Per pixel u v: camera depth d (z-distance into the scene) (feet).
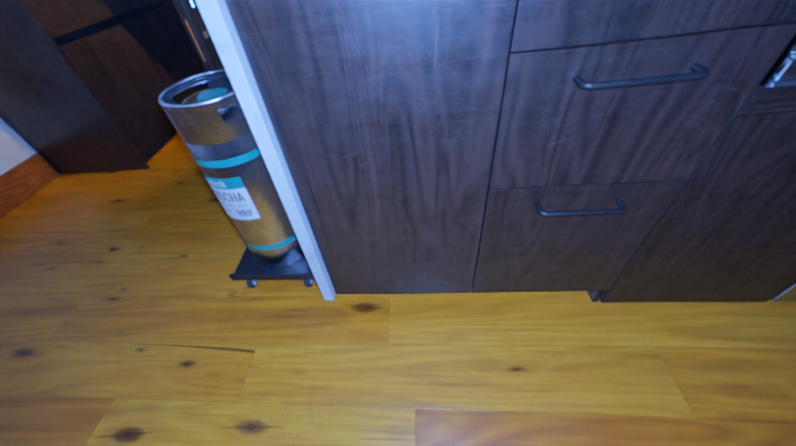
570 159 2.014
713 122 1.793
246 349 3.308
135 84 6.039
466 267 2.863
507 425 2.572
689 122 1.800
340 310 3.519
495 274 2.912
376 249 2.761
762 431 2.376
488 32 1.543
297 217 2.440
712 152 1.923
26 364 3.473
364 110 1.870
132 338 3.553
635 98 1.722
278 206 3.165
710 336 2.884
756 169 1.989
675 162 1.984
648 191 2.153
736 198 2.153
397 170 2.161
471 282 3.021
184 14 5.610
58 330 3.746
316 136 2.012
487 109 1.818
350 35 1.591
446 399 2.763
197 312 3.707
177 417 2.903
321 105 1.864
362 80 1.746
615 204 2.249
